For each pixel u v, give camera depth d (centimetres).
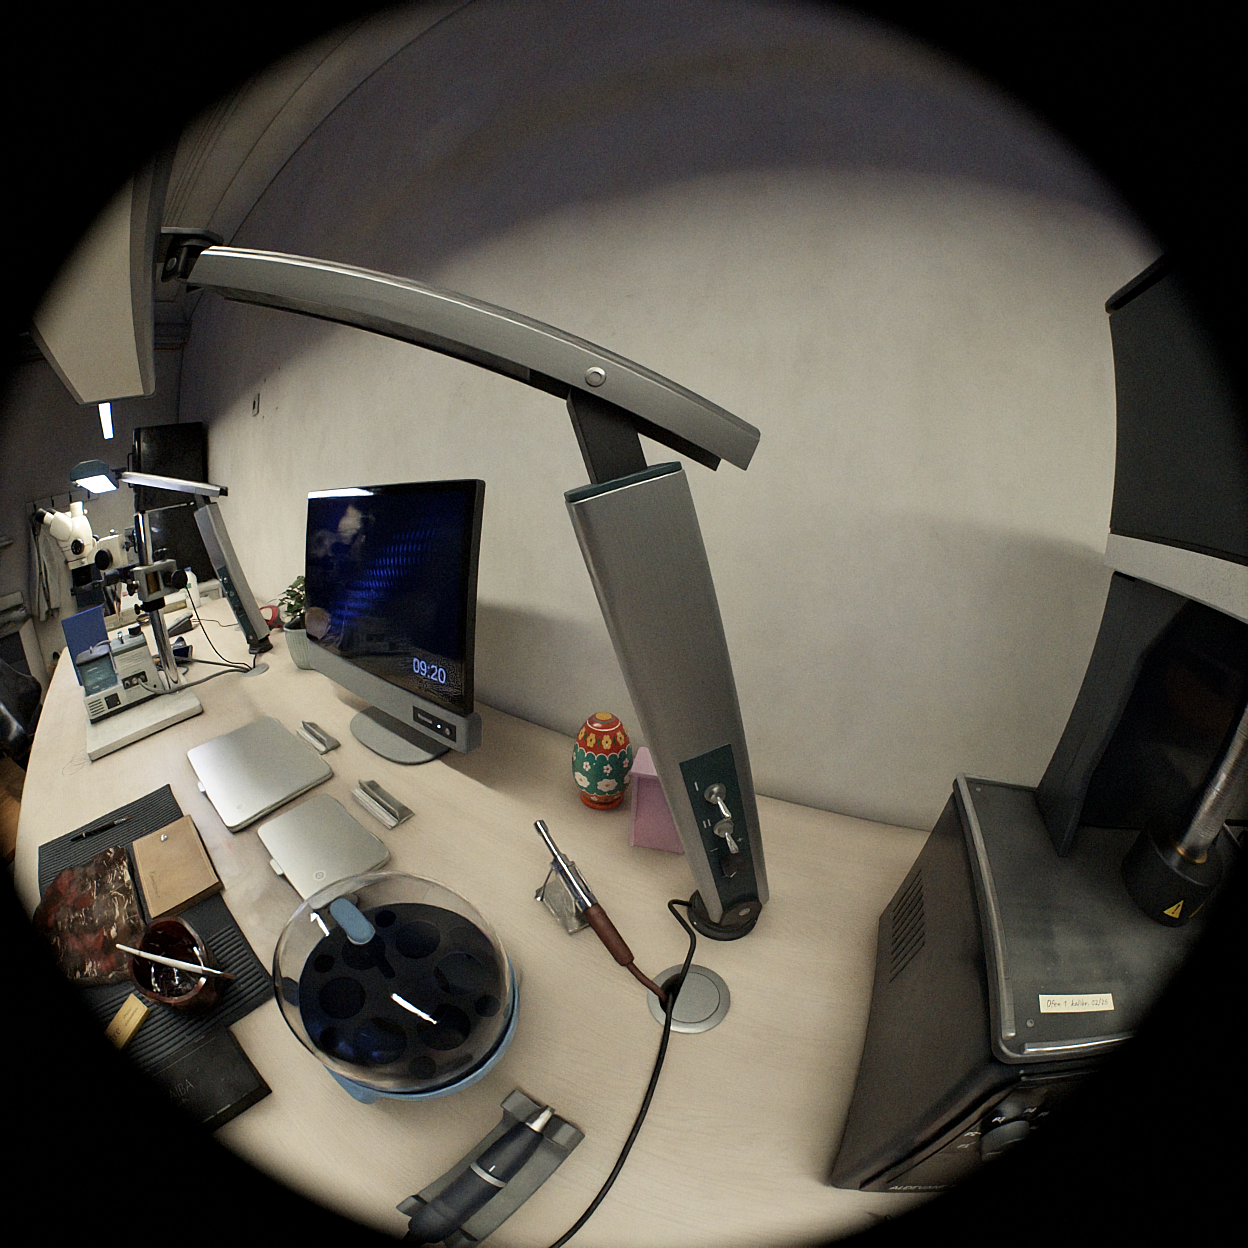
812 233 36.8
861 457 43.6
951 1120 7.7
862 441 43.0
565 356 19.8
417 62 46.1
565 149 45.1
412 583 54.9
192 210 87.9
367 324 19.6
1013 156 17.5
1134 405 13.0
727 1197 10.9
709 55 28.2
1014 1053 7.3
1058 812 20.1
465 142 51.5
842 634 50.1
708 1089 21.1
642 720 27.5
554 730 77.7
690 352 49.2
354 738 68.2
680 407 21.7
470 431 69.1
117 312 11.2
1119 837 16.9
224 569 89.1
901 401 39.4
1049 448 31.6
